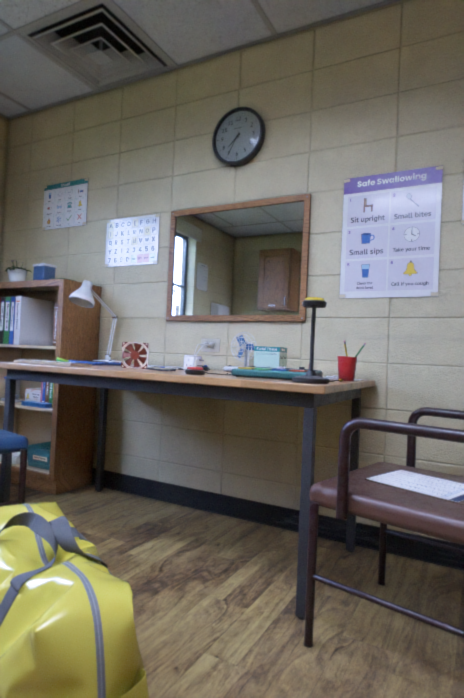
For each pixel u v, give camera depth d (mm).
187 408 2597
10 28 2440
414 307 2056
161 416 2678
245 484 2411
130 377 1806
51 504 1529
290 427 2307
